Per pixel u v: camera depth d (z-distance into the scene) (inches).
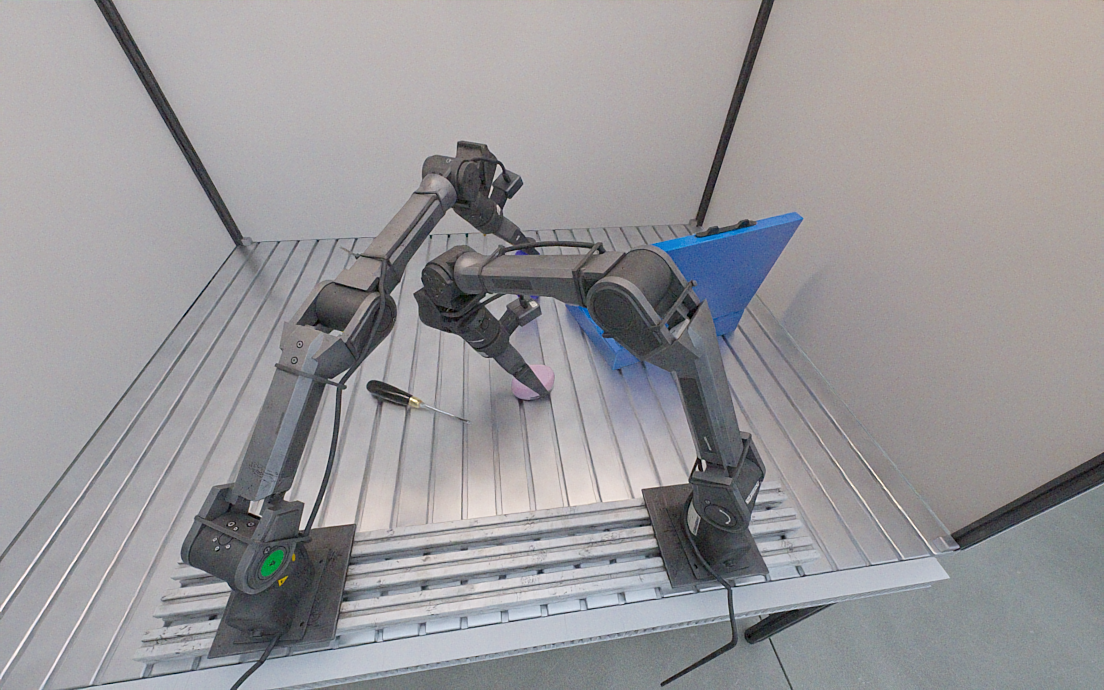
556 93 39.51
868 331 29.38
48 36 26.95
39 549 22.69
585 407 30.80
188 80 35.00
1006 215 21.02
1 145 23.87
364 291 19.44
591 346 35.49
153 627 20.33
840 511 25.65
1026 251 20.34
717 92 41.43
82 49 29.21
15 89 24.81
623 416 30.32
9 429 23.21
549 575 21.46
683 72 39.74
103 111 30.46
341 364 18.42
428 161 24.47
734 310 35.01
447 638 20.48
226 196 41.95
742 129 41.93
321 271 42.20
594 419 30.05
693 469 19.11
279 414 16.97
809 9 32.40
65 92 27.78
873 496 26.43
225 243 43.23
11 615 20.50
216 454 27.12
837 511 25.69
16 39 25.07
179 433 28.16
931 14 23.77
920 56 24.53
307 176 41.67
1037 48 19.38
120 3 31.22
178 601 20.30
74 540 23.08
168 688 18.81
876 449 28.96
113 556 22.56
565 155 43.73
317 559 21.27
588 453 28.56
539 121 41.05
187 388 31.27
